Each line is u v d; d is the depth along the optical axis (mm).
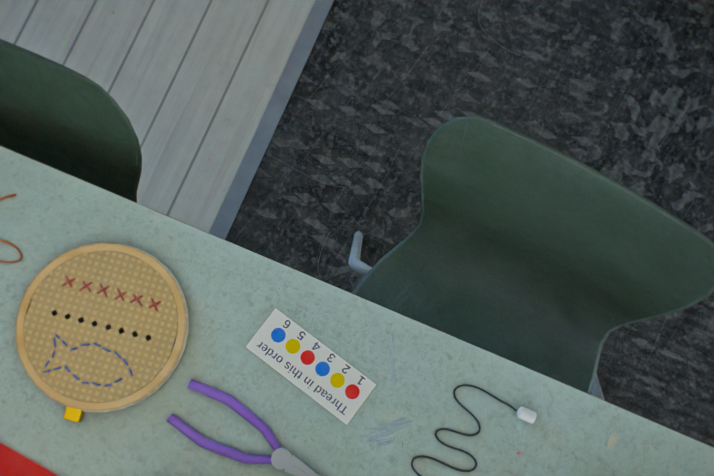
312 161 1639
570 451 884
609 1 1702
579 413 891
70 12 1688
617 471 881
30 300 895
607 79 1673
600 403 893
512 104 1663
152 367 883
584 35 1689
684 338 1586
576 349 1136
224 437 883
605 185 868
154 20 1687
